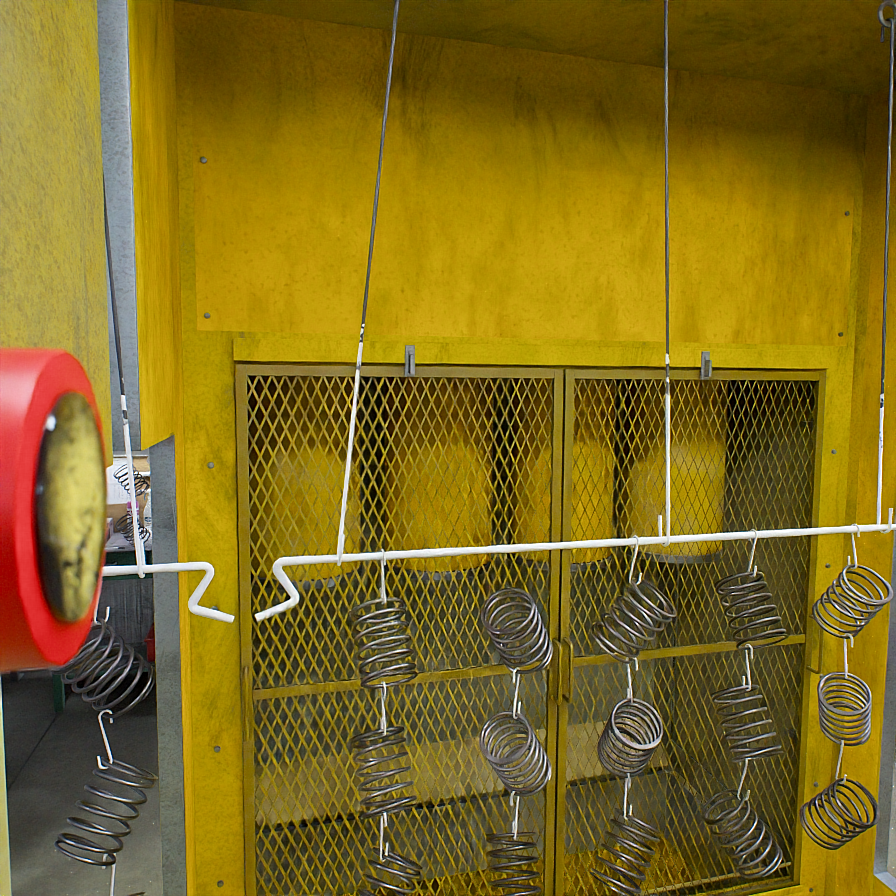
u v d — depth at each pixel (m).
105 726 3.607
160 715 1.276
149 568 0.868
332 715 2.433
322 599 2.390
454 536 1.863
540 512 1.967
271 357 1.393
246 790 1.458
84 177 0.669
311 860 2.285
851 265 1.753
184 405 1.382
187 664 1.362
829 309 1.746
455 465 1.848
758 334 1.700
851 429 1.789
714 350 1.647
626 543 1.033
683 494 2.028
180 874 1.309
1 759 0.448
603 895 2.323
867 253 1.733
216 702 1.447
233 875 1.486
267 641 2.355
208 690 1.440
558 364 1.550
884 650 1.700
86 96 0.681
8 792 3.020
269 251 1.397
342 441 1.452
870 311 1.725
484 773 2.467
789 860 2.031
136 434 0.929
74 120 0.638
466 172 1.486
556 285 1.559
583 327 1.582
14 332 0.482
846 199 1.733
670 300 1.632
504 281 1.526
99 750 3.371
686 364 1.631
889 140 1.090
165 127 1.190
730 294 1.671
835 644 1.841
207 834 1.465
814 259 1.723
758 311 1.695
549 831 1.648
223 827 1.472
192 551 1.409
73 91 0.636
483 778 2.454
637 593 1.018
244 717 1.403
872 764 1.740
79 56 0.658
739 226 1.662
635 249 1.599
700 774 2.454
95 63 0.718
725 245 1.657
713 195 1.638
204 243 1.365
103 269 0.738
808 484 1.969
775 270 1.697
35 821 2.822
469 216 1.494
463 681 2.547
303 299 1.422
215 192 1.363
